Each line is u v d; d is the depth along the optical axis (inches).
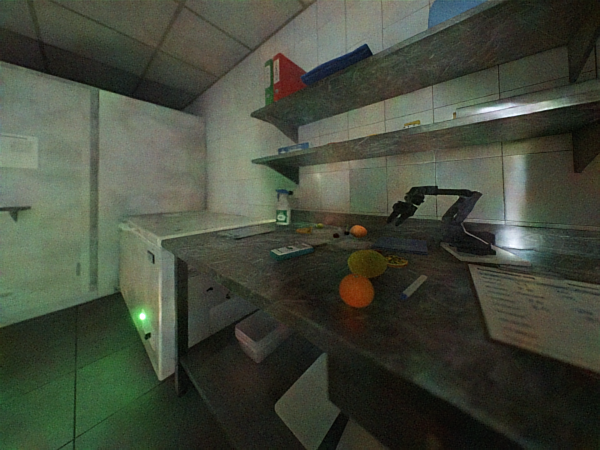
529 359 8.48
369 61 25.24
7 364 37.18
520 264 18.73
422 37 21.34
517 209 25.10
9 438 25.87
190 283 35.34
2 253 48.25
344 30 41.66
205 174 86.67
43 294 52.73
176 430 26.54
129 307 50.06
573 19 19.13
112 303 57.49
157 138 73.43
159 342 31.77
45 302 52.94
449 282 15.64
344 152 31.69
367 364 8.85
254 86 63.06
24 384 33.22
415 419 8.57
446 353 8.84
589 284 14.79
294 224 44.34
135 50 62.36
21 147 50.67
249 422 22.03
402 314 11.66
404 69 26.72
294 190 48.56
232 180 71.97
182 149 79.86
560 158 22.88
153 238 33.69
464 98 28.63
